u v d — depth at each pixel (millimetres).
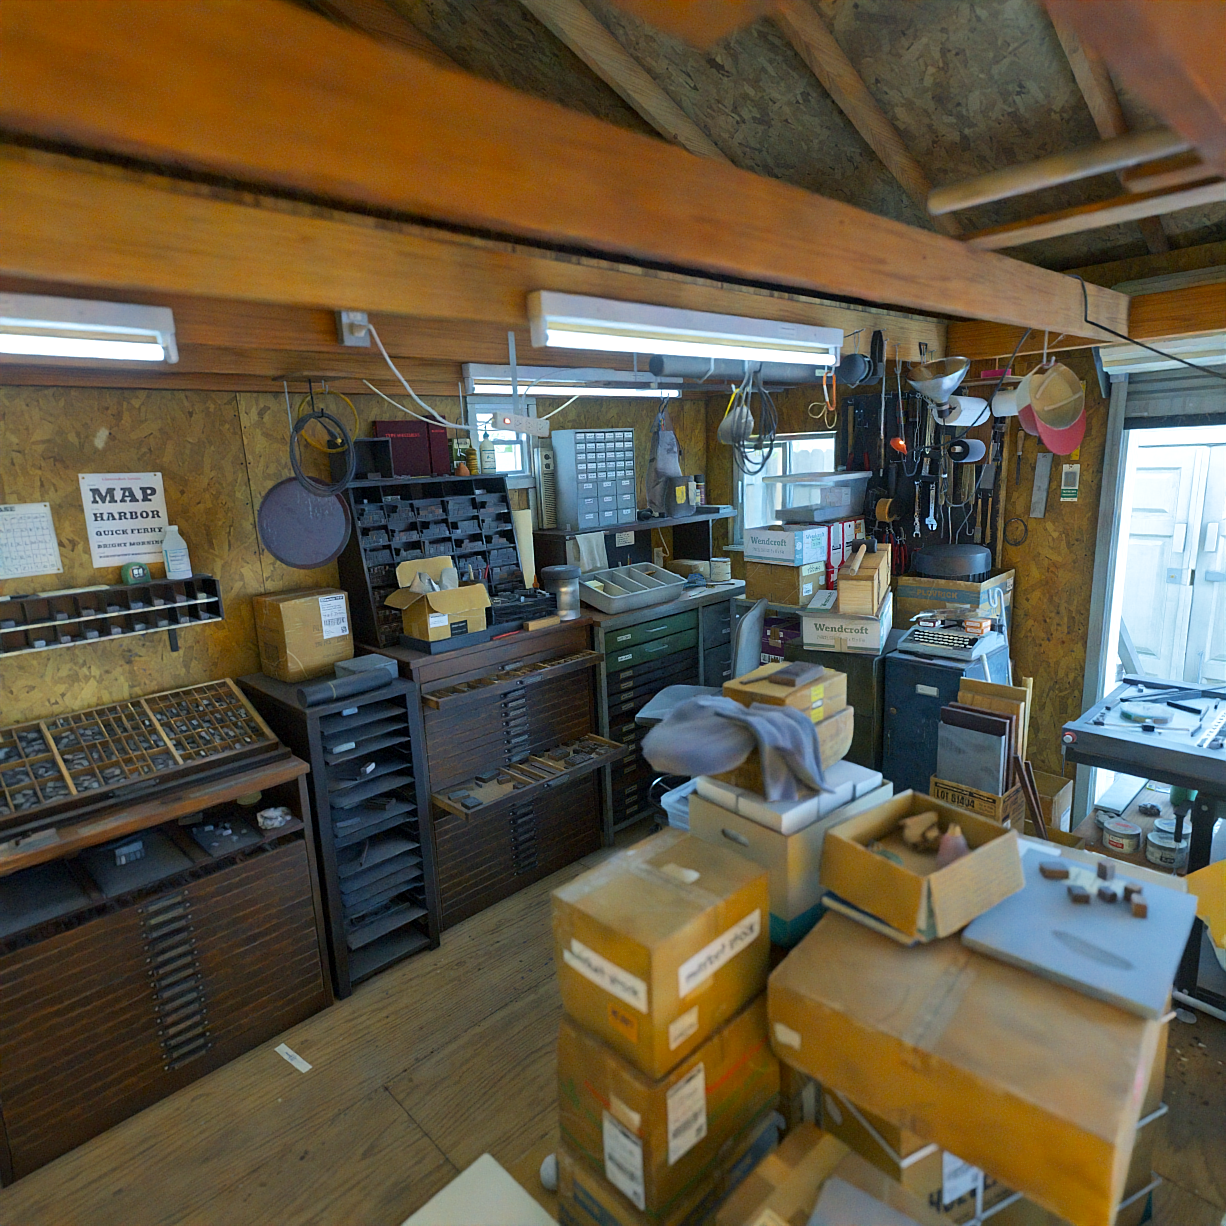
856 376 2538
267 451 2908
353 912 2736
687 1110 1489
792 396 4183
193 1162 2146
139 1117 2301
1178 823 2334
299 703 2551
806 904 1783
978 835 1690
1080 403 2227
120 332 1703
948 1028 1312
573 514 3704
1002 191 1411
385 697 2680
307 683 2804
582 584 3599
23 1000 2082
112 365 2213
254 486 2891
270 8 726
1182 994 2402
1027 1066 1233
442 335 2232
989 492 3533
